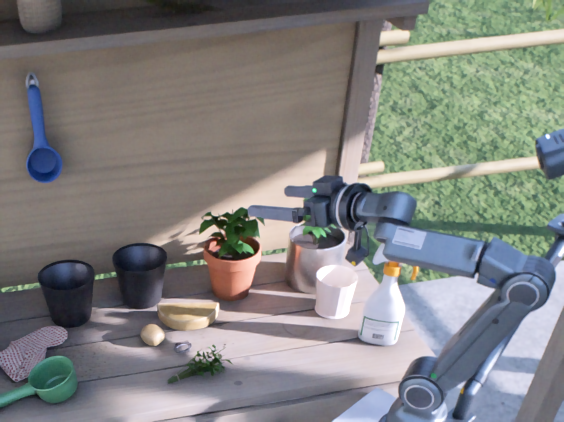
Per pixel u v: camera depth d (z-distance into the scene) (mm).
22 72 1427
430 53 2502
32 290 1730
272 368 1479
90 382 1473
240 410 1438
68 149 1548
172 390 1443
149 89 1496
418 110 4639
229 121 1573
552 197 3723
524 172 3942
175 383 1459
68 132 1523
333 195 1064
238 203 1711
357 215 1048
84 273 1618
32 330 1613
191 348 1540
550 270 936
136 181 1625
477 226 3544
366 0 1333
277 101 1564
